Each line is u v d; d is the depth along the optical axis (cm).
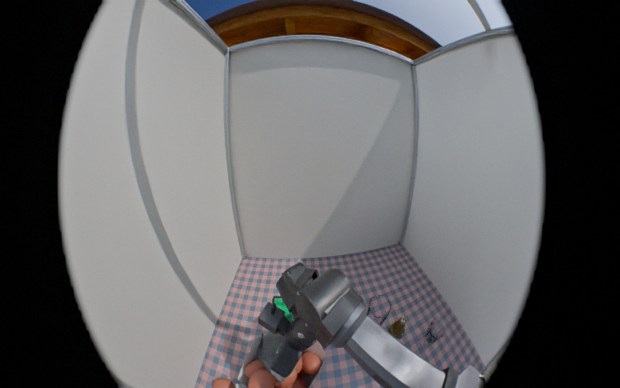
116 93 8.1
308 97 65.1
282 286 21.4
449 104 38.7
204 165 49.3
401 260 70.6
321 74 62.6
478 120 22.7
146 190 20.9
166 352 13.0
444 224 46.3
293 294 19.2
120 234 11.2
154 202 23.7
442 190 49.1
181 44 26.0
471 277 22.6
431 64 44.1
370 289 59.0
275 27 113.5
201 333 31.2
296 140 69.6
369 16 79.3
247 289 62.3
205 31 36.0
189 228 38.3
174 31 20.9
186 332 24.3
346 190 75.4
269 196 75.5
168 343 15.3
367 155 71.5
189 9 22.1
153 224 22.6
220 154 62.5
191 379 15.7
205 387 16.9
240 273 71.3
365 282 63.5
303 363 27.1
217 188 59.6
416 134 66.8
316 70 62.1
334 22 104.3
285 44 58.7
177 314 23.6
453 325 21.8
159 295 19.2
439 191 51.4
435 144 53.0
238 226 77.5
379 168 73.1
